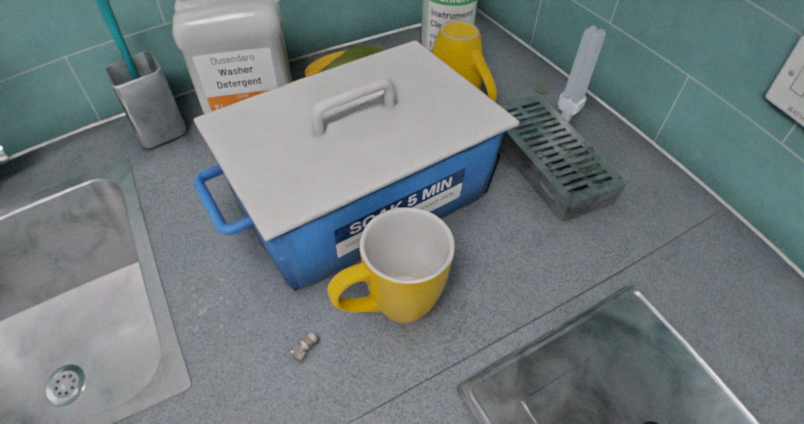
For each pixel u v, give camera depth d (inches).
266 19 20.98
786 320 19.46
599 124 27.24
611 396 17.15
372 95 20.59
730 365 18.20
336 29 30.70
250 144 18.55
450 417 16.96
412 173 17.94
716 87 21.43
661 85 24.24
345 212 17.49
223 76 22.88
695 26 21.01
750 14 18.36
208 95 23.59
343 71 21.69
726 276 20.86
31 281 25.86
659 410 16.81
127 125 26.69
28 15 20.47
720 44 20.28
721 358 18.39
